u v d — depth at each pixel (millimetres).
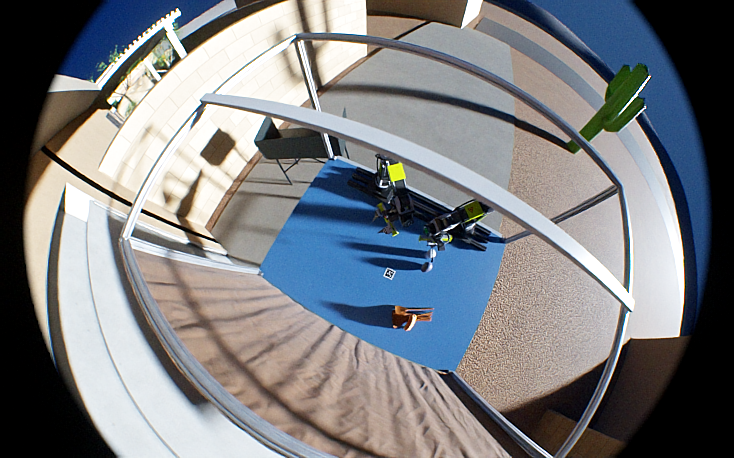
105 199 496
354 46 3048
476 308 1064
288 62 2105
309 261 1194
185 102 1183
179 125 1262
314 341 712
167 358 328
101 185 491
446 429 338
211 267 734
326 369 526
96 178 441
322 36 503
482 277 1127
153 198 1286
